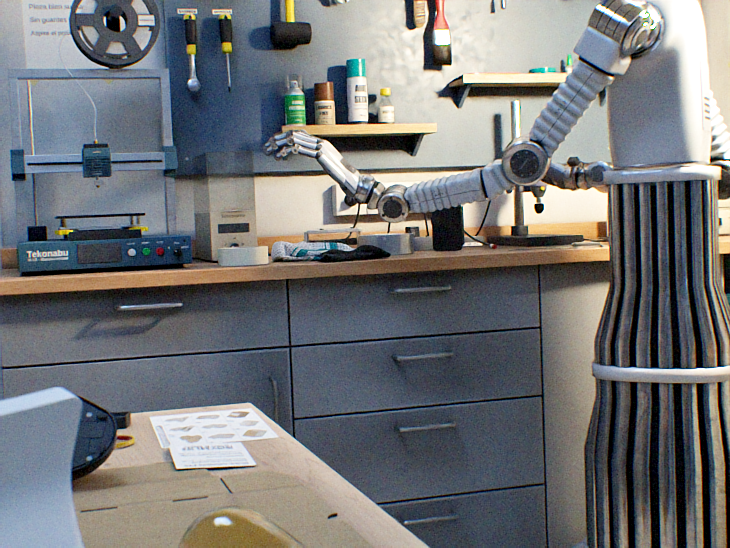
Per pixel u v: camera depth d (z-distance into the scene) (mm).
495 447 2553
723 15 3196
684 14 2133
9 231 2752
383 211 2284
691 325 2149
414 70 3011
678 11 2130
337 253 2471
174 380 2330
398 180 3043
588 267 2602
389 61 2989
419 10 2970
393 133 2900
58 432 606
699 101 2162
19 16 2737
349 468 2452
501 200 3135
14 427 575
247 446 1151
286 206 2955
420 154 3027
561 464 2605
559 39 3133
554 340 2585
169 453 1132
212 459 1080
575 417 2610
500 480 2560
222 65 2858
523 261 2507
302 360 2410
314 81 2931
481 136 3077
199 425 1273
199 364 2344
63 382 2264
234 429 1241
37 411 586
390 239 2617
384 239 2617
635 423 2203
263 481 985
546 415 2587
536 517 2592
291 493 939
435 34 2979
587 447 2292
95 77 2542
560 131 2150
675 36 2124
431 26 3020
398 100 3002
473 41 3057
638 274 2226
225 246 2584
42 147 2766
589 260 2556
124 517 885
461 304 2513
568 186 2651
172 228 2606
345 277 2430
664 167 2161
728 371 2152
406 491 2494
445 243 2724
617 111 2187
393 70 2994
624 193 2207
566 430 2604
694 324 2171
